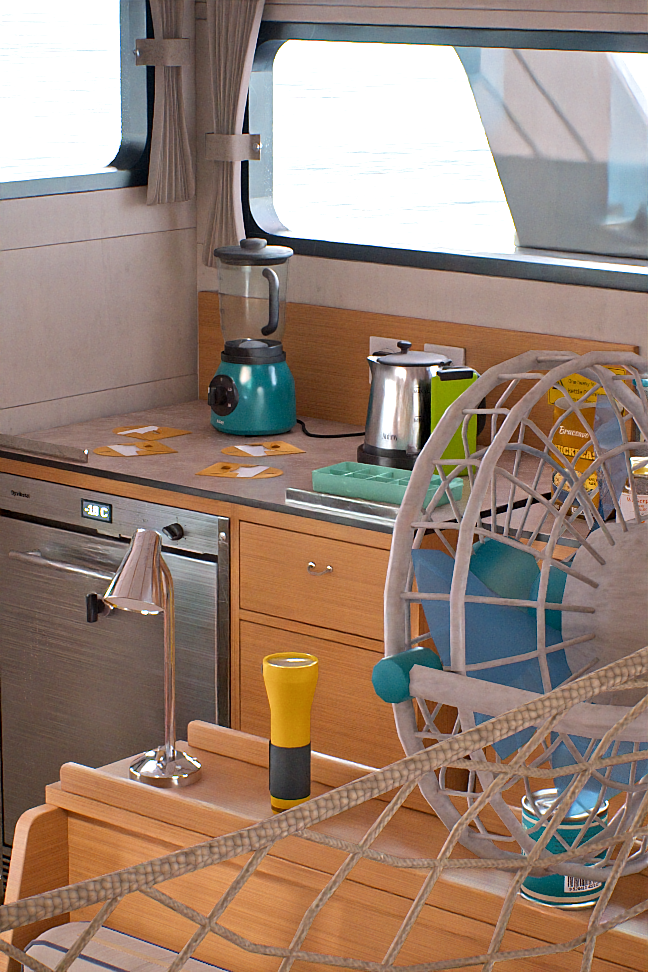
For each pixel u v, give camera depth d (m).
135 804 2.385
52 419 4.392
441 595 0.746
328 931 2.263
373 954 2.231
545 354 0.812
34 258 4.305
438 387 3.932
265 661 2.358
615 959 2.041
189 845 2.345
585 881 2.151
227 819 2.307
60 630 4.173
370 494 3.809
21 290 4.293
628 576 0.772
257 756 2.522
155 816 2.369
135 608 2.409
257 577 3.863
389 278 4.327
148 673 4.051
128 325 4.503
